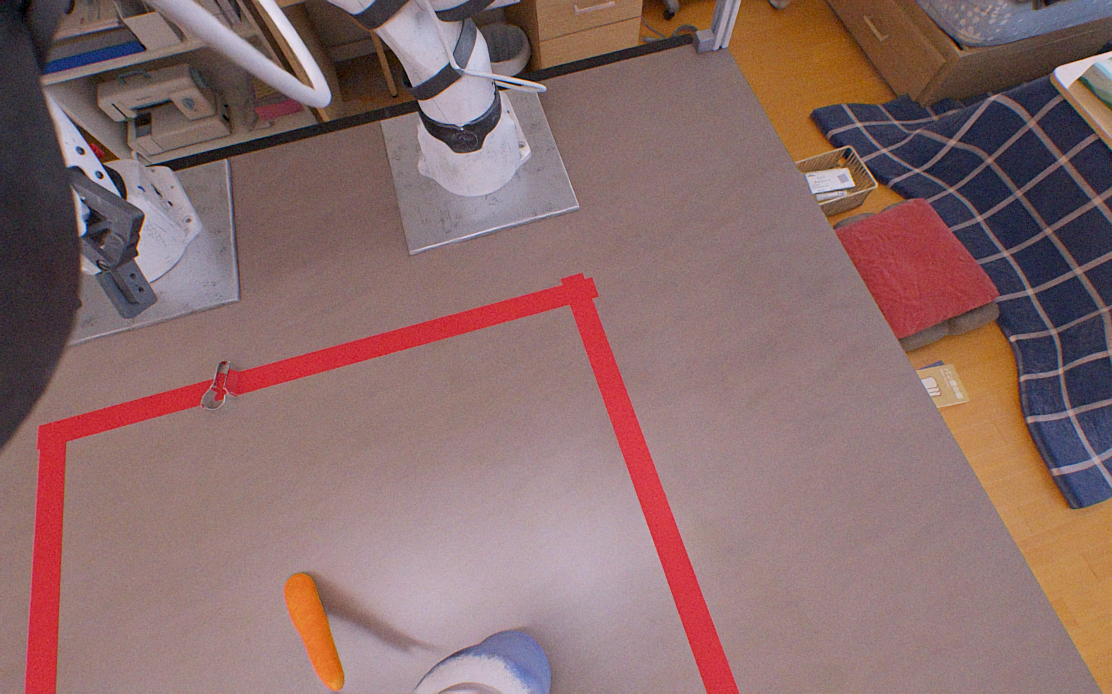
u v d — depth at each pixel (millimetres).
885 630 625
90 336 780
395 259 829
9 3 77
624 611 639
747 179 868
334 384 755
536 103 925
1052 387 1527
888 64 1958
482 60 677
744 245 822
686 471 698
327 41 2045
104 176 384
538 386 746
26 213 72
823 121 1908
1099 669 1298
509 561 663
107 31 1539
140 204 757
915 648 617
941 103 1886
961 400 1517
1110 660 1305
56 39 1523
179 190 863
